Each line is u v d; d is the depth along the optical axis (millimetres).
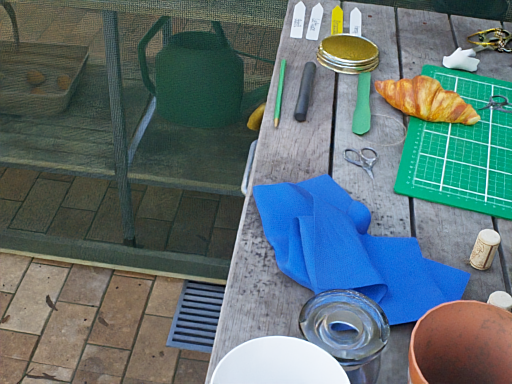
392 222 689
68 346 1587
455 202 713
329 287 586
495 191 732
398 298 596
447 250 661
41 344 1585
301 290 610
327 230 619
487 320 494
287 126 809
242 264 630
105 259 1724
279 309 591
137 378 1534
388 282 617
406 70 933
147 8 1262
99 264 1744
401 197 720
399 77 918
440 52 983
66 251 1723
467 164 766
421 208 708
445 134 810
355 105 855
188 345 1608
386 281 618
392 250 649
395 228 682
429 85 817
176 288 1752
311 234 609
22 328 1616
